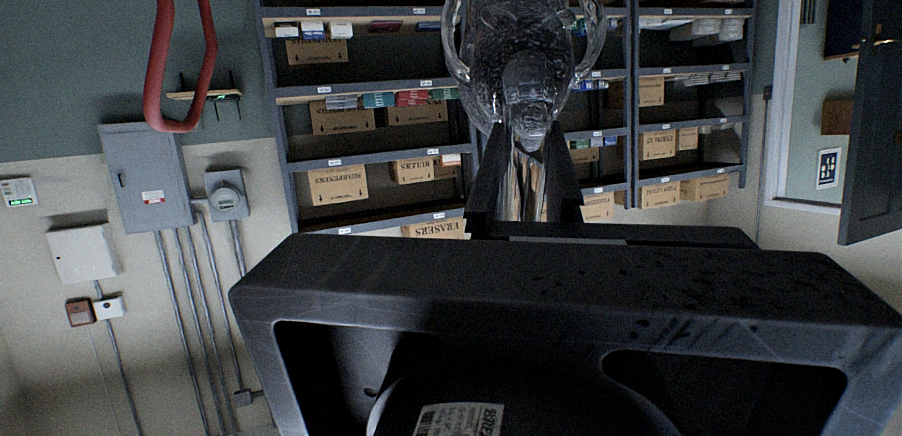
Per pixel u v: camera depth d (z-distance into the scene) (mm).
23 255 2302
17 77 2159
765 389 69
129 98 2333
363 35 2643
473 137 2561
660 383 68
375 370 88
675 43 3486
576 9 2634
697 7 3175
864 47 1960
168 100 2395
